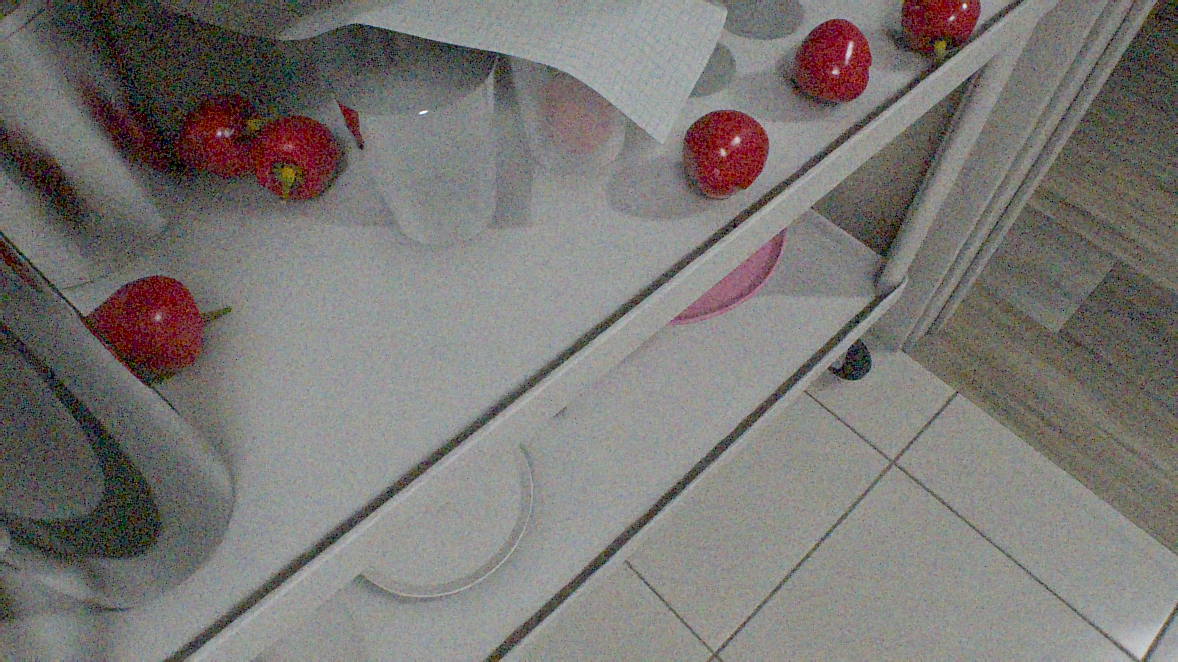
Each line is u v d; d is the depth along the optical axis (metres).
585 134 0.416
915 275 0.834
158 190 0.398
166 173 0.404
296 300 0.384
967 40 0.492
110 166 0.363
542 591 0.650
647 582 0.790
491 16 0.348
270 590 0.302
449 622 0.637
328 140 0.405
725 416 0.740
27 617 0.297
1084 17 0.549
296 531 0.316
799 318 0.803
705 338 0.792
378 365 0.361
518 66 0.486
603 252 0.397
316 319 0.377
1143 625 0.748
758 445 0.873
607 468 0.712
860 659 0.740
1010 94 0.628
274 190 0.408
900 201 0.803
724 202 0.415
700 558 0.801
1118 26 0.584
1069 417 0.882
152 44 0.510
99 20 0.345
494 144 0.445
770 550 0.804
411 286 0.387
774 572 0.791
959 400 0.899
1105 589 0.770
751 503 0.834
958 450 0.863
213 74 0.490
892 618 0.761
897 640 0.749
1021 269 1.007
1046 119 0.629
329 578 0.295
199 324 0.350
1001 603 0.766
